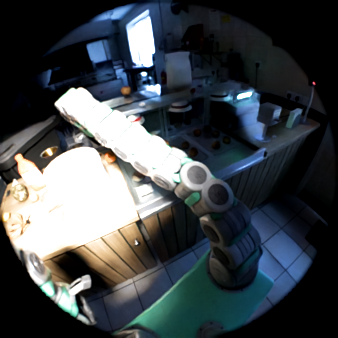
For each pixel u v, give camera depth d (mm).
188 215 930
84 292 960
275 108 811
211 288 467
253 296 426
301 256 1157
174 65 737
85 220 648
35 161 1299
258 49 1362
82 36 3135
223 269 396
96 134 435
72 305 249
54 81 5157
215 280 478
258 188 1231
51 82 5123
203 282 485
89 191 571
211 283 479
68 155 660
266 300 972
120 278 1055
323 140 1143
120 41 5549
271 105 845
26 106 5120
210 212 390
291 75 1192
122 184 816
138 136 433
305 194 1510
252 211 1595
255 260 420
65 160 660
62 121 2456
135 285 1197
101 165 623
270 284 442
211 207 373
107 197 658
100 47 5229
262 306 945
